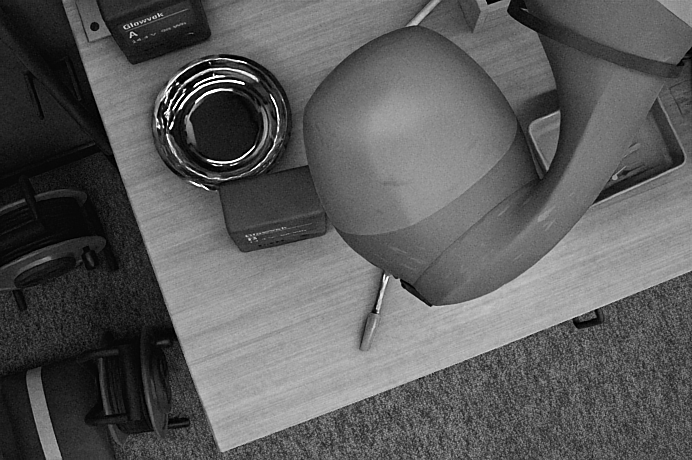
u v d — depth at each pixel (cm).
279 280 117.7
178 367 205.2
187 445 203.0
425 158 61.2
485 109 62.6
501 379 205.6
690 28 57.6
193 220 118.6
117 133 119.9
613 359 206.4
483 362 206.0
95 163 210.9
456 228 62.8
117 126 120.1
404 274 66.1
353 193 62.8
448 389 205.2
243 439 115.1
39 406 197.4
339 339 116.8
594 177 61.7
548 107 121.0
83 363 179.7
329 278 117.8
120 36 109.1
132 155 119.6
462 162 61.9
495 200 63.0
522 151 64.9
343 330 117.0
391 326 117.1
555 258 118.4
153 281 207.6
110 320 206.4
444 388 205.2
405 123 60.8
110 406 183.9
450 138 61.5
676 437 204.3
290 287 117.6
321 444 203.4
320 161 63.6
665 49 58.1
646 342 206.9
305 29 122.0
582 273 118.2
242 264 117.9
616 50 56.7
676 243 118.8
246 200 103.8
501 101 64.5
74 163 210.9
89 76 120.9
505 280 65.4
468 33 122.2
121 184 210.3
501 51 121.9
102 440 199.0
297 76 121.2
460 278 63.5
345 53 121.6
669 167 119.1
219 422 115.3
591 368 206.1
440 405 204.7
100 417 175.6
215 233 118.4
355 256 118.2
